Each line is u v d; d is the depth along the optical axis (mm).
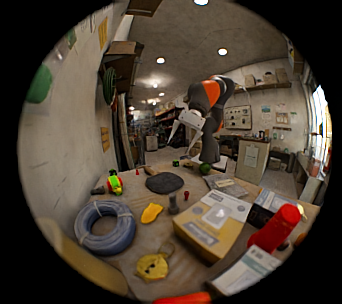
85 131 300
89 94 294
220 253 60
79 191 180
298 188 489
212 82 332
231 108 2671
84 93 239
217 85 332
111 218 164
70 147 176
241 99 2286
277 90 1110
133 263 62
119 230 109
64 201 89
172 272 54
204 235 100
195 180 382
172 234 144
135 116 8417
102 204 167
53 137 91
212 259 63
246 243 78
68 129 163
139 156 1933
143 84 3716
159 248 105
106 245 66
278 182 995
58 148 112
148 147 4387
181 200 263
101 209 158
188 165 525
